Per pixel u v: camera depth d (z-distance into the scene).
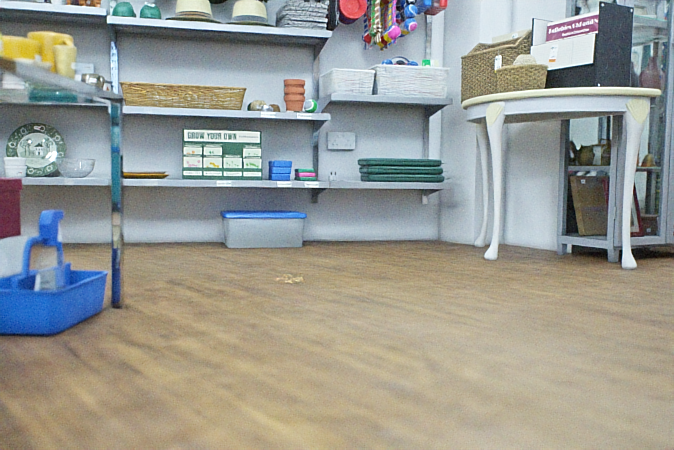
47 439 0.917
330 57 3.592
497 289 2.169
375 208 3.705
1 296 1.467
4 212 1.649
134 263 2.650
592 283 2.325
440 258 2.951
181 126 3.444
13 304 1.469
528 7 3.464
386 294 2.047
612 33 2.709
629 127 2.667
